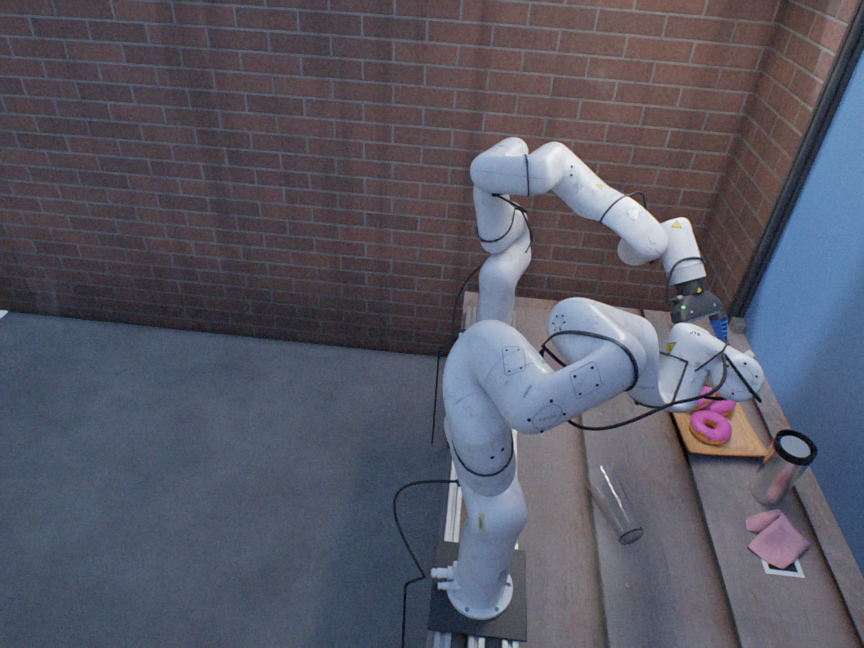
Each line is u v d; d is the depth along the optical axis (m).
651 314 1.922
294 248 2.597
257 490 2.226
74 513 2.102
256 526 2.105
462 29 2.004
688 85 2.038
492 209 1.387
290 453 2.374
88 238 2.672
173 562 1.978
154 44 2.130
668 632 1.103
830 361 1.404
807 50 1.711
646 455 1.447
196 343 2.877
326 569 1.991
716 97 2.052
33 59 2.203
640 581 1.183
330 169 2.358
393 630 1.841
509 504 0.910
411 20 2.003
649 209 2.327
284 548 2.043
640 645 1.082
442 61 2.073
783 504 1.349
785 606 1.153
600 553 1.229
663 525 1.291
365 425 2.515
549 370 0.719
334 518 2.149
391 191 2.390
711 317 1.272
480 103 2.147
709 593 1.169
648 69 2.021
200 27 2.080
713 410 1.527
